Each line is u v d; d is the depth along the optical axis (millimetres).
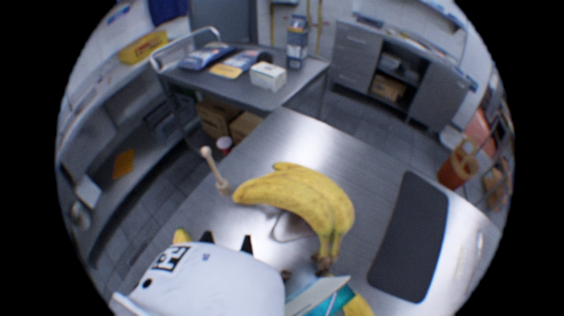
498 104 1434
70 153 469
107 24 505
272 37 2361
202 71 729
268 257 232
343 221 213
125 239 916
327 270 211
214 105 1045
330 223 197
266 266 76
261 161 331
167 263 60
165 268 57
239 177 309
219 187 267
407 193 289
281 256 233
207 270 60
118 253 831
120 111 1132
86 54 470
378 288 194
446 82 1106
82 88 618
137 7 693
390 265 214
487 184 1168
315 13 1857
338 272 218
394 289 189
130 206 1086
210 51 764
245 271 66
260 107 531
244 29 2107
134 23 793
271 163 329
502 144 1149
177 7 1021
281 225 261
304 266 225
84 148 590
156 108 1252
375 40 1293
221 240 243
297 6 1884
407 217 260
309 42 2243
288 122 395
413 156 1468
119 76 668
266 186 225
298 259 231
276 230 257
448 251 213
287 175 254
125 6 552
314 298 106
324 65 766
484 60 783
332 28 1913
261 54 669
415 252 221
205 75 700
